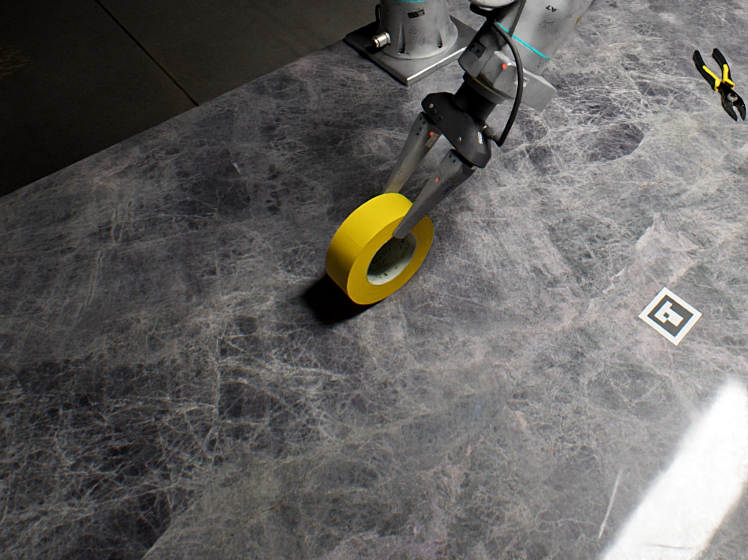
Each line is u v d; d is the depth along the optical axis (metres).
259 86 1.310
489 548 0.739
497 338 0.932
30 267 0.976
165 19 2.785
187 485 0.770
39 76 2.469
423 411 0.849
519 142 1.232
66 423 0.815
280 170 1.147
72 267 0.980
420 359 0.902
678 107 1.333
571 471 0.805
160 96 2.424
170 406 0.837
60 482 0.766
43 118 2.305
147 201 1.080
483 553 0.735
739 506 0.785
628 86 1.375
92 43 2.636
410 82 1.335
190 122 1.223
